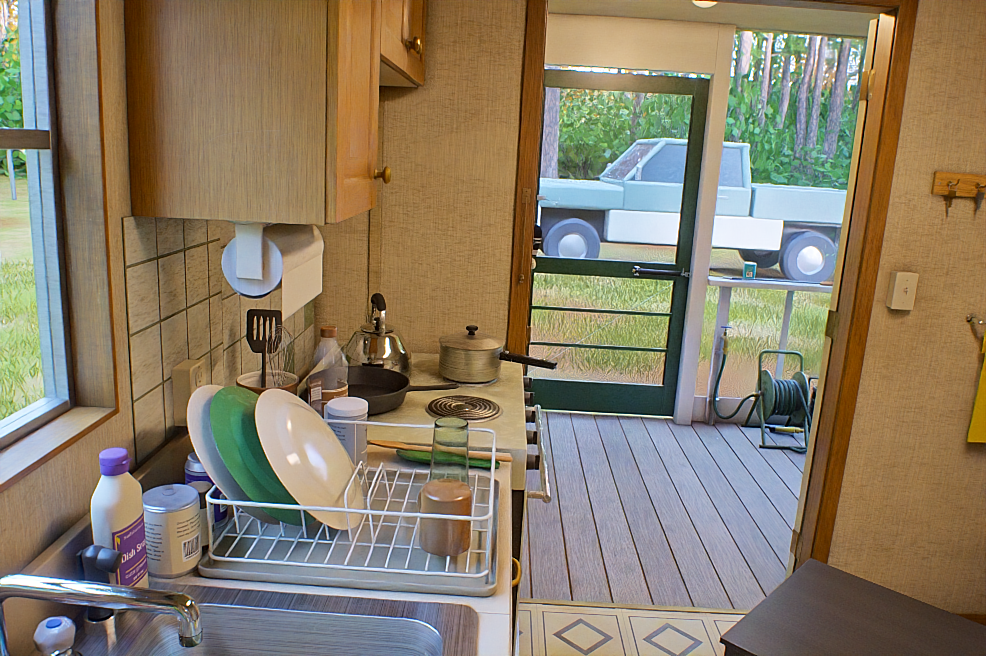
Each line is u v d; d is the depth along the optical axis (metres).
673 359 4.582
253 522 1.276
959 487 2.490
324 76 1.128
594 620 2.585
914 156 2.253
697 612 2.658
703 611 2.660
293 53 1.122
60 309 1.108
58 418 1.101
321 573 1.136
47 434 1.040
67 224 1.095
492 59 2.226
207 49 1.124
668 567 2.950
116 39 1.100
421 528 1.165
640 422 4.579
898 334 2.378
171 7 1.111
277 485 1.167
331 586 1.108
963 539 2.532
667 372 4.601
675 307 4.510
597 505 3.454
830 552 2.555
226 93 1.137
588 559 2.982
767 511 3.472
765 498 3.609
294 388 1.528
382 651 1.047
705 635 2.527
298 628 1.044
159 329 1.302
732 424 4.625
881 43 2.243
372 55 1.410
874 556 2.554
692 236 4.413
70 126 1.063
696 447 4.221
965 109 2.218
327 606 1.054
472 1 2.190
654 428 4.488
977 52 2.180
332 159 1.158
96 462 1.118
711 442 4.308
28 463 0.945
